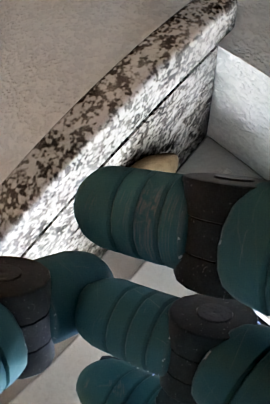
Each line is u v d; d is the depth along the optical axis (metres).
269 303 0.052
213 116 0.289
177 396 0.075
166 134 0.233
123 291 0.094
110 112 0.159
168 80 0.178
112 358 0.117
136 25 0.217
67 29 0.227
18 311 0.078
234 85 0.226
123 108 0.161
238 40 0.201
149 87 0.166
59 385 0.251
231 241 0.059
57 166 0.154
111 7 0.228
